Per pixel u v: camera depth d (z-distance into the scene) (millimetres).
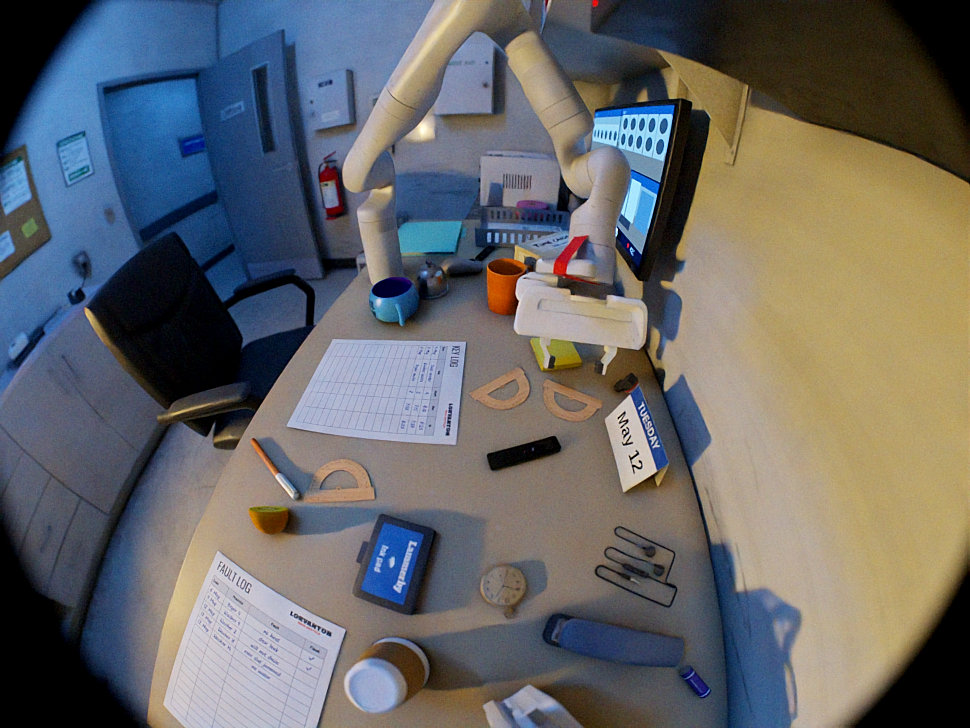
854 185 103
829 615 66
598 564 264
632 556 267
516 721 97
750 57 83
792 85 85
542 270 382
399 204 2018
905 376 72
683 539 273
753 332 260
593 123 325
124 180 1127
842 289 136
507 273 638
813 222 161
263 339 972
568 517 312
